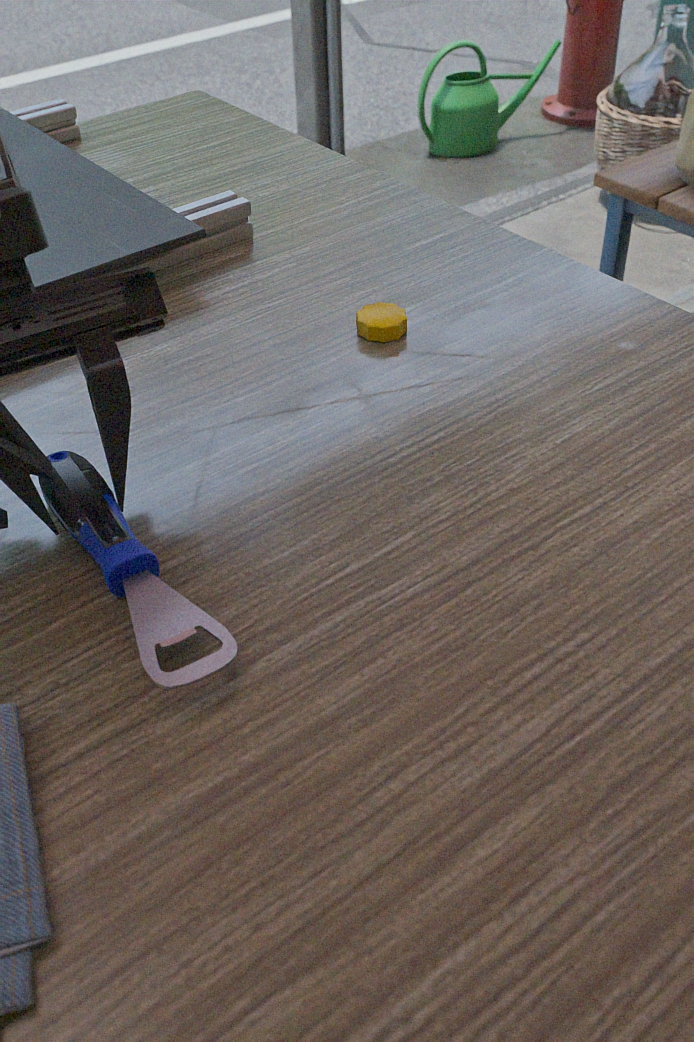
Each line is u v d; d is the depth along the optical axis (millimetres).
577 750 448
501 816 424
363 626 507
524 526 560
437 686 477
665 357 685
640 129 2551
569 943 383
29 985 371
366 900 398
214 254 814
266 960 381
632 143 2587
